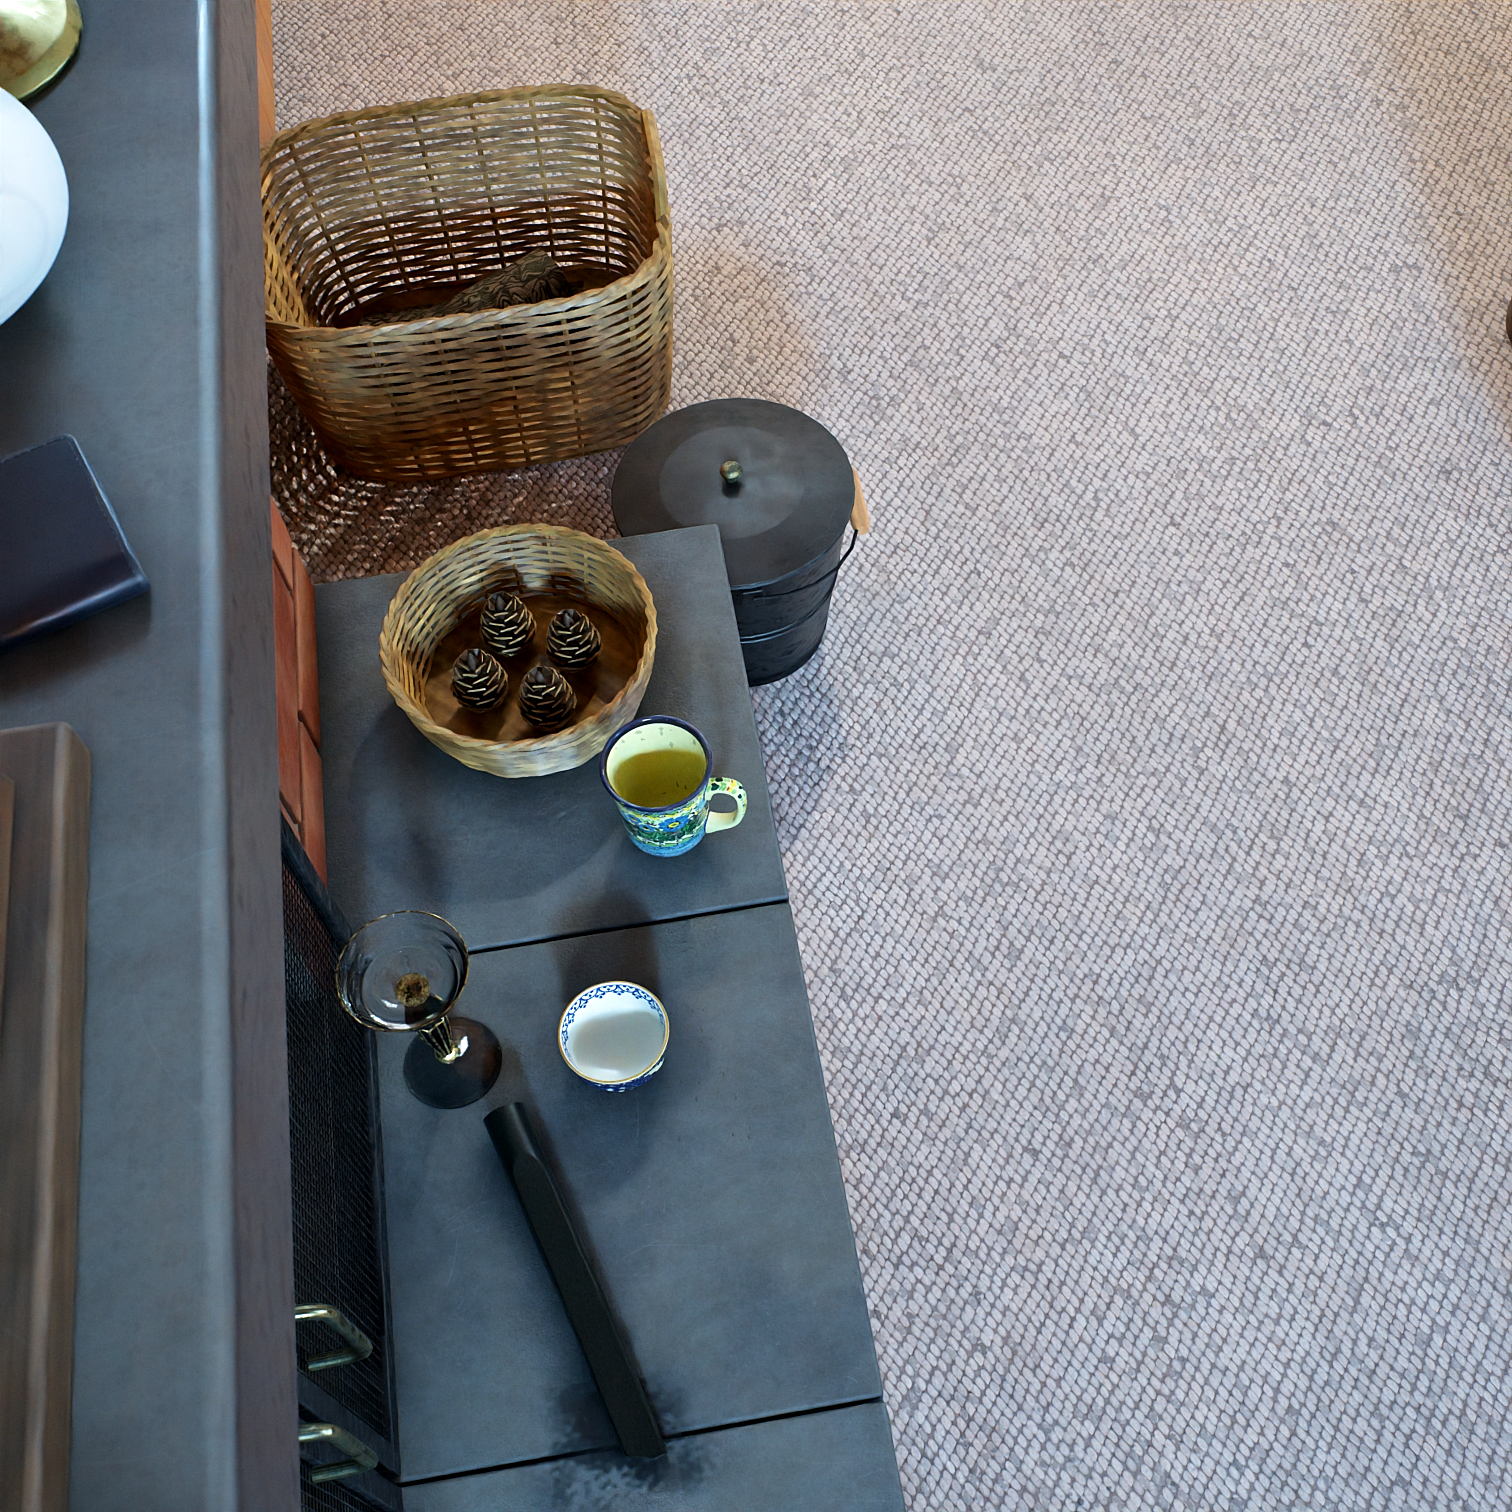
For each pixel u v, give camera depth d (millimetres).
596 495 2335
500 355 2153
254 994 539
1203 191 2577
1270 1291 1791
